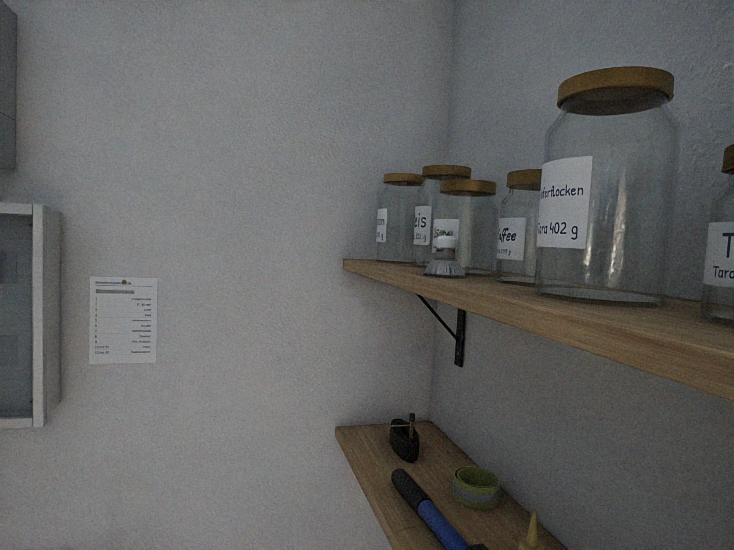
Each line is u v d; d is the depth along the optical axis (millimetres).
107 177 781
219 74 815
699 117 424
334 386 915
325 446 920
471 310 407
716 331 250
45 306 697
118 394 813
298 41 845
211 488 868
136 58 778
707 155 416
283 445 897
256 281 860
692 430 422
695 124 428
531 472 645
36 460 786
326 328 901
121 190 788
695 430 419
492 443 742
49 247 706
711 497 402
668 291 450
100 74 766
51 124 753
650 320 279
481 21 814
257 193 848
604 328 262
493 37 774
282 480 902
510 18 727
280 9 833
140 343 814
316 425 911
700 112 423
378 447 822
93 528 819
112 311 798
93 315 791
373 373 934
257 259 857
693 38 431
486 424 761
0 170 740
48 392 717
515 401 686
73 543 812
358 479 735
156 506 844
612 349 256
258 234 854
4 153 703
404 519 612
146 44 781
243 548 893
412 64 905
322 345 902
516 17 711
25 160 748
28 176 751
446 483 710
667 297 430
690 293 428
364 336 923
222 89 818
